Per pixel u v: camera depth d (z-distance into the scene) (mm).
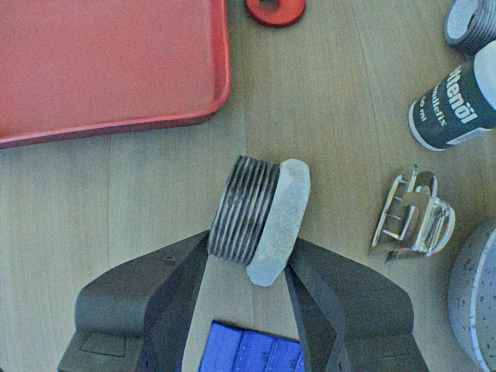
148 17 172
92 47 169
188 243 119
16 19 171
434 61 179
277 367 148
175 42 170
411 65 177
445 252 161
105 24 171
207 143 165
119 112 163
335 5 181
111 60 168
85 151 163
